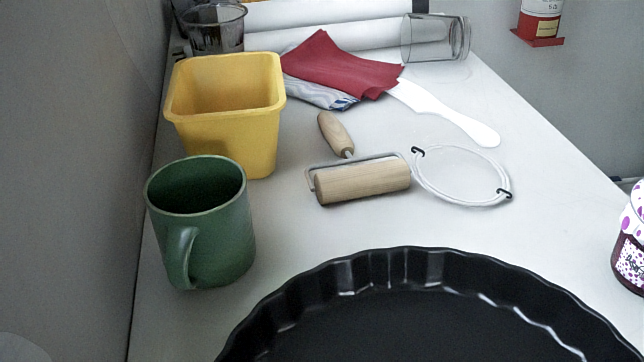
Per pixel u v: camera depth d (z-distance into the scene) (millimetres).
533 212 538
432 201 559
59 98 345
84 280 347
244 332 381
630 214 421
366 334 412
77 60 396
